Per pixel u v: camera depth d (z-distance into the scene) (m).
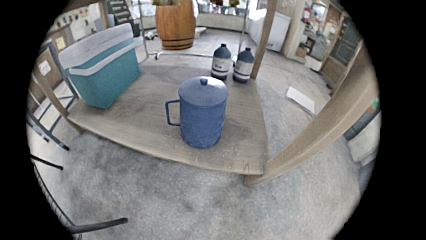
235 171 0.319
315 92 1.063
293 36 1.545
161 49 1.573
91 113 0.433
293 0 1.216
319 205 0.317
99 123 0.399
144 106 0.479
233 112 0.479
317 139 0.141
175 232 0.302
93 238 0.186
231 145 0.377
